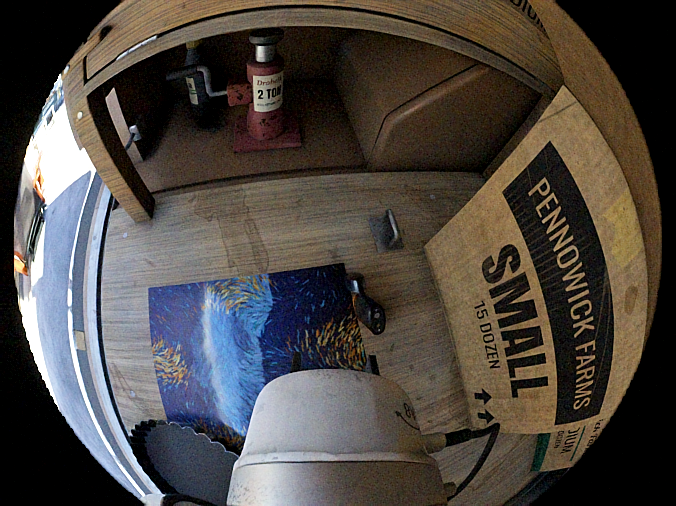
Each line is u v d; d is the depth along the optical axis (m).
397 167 0.467
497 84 0.288
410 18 0.159
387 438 0.068
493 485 0.212
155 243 0.332
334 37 0.475
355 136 0.504
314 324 0.327
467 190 0.481
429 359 0.330
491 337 0.263
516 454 0.250
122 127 0.303
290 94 0.540
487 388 0.261
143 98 0.350
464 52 0.195
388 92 0.372
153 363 0.259
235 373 0.282
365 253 0.383
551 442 0.204
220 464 0.212
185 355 0.276
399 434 0.072
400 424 0.078
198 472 0.193
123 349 0.252
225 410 0.256
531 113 0.330
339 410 0.079
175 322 0.292
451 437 0.081
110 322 0.262
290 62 0.522
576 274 0.144
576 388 0.115
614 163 0.079
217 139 0.449
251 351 0.298
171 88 0.466
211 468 0.204
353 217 0.406
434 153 0.444
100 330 0.258
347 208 0.411
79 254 0.353
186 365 0.271
